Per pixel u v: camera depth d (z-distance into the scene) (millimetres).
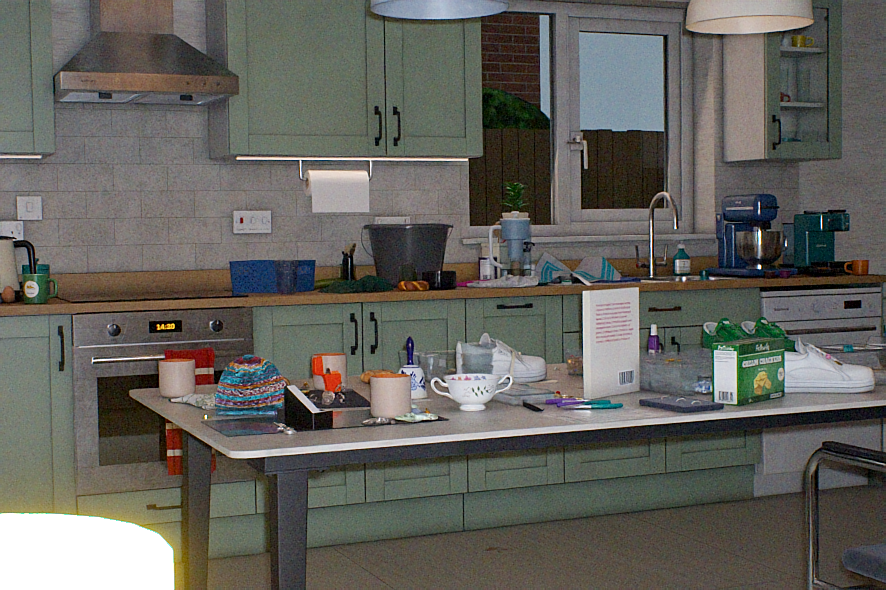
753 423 2754
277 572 2404
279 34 4894
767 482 5578
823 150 5856
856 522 5064
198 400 2837
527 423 2532
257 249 5213
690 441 5347
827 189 6274
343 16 4987
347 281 4979
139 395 3055
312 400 2641
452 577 4358
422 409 2748
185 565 3120
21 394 4341
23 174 4863
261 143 4877
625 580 4289
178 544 4598
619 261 5829
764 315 5434
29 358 4346
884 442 6060
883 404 2789
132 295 4737
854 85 6311
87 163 4949
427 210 5484
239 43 4831
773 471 5485
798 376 2917
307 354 4712
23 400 4344
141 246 5038
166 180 5065
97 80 4483
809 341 5530
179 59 4674
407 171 5443
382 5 2977
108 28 4726
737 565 4456
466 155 5196
